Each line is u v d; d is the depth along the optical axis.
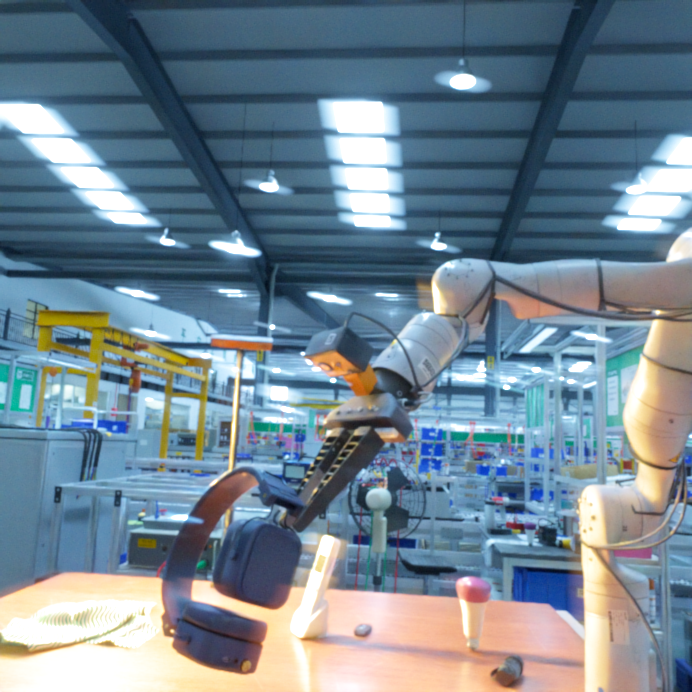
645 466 0.946
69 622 1.286
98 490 3.081
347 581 4.712
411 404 0.699
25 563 3.346
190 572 0.731
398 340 0.720
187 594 0.716
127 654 1.150
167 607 0.680
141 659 1.128
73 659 1.112
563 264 0.808
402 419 0.681
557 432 4.434
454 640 1.327
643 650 0.946
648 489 0.967
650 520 0.968
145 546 3.086
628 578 0.956
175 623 0.658
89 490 3.085
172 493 3.043
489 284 0.791
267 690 1.017
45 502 3.441
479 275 0.804
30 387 7.206
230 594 0.603
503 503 4.362
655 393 0.870
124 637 1.221
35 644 1.133
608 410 4.280
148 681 1.030
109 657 1.130
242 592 0.598
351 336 0.695
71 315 10.814
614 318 0.753
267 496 0.638
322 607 1.303
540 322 3.518
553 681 1.118
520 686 1.087
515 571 3.684
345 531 4.036
